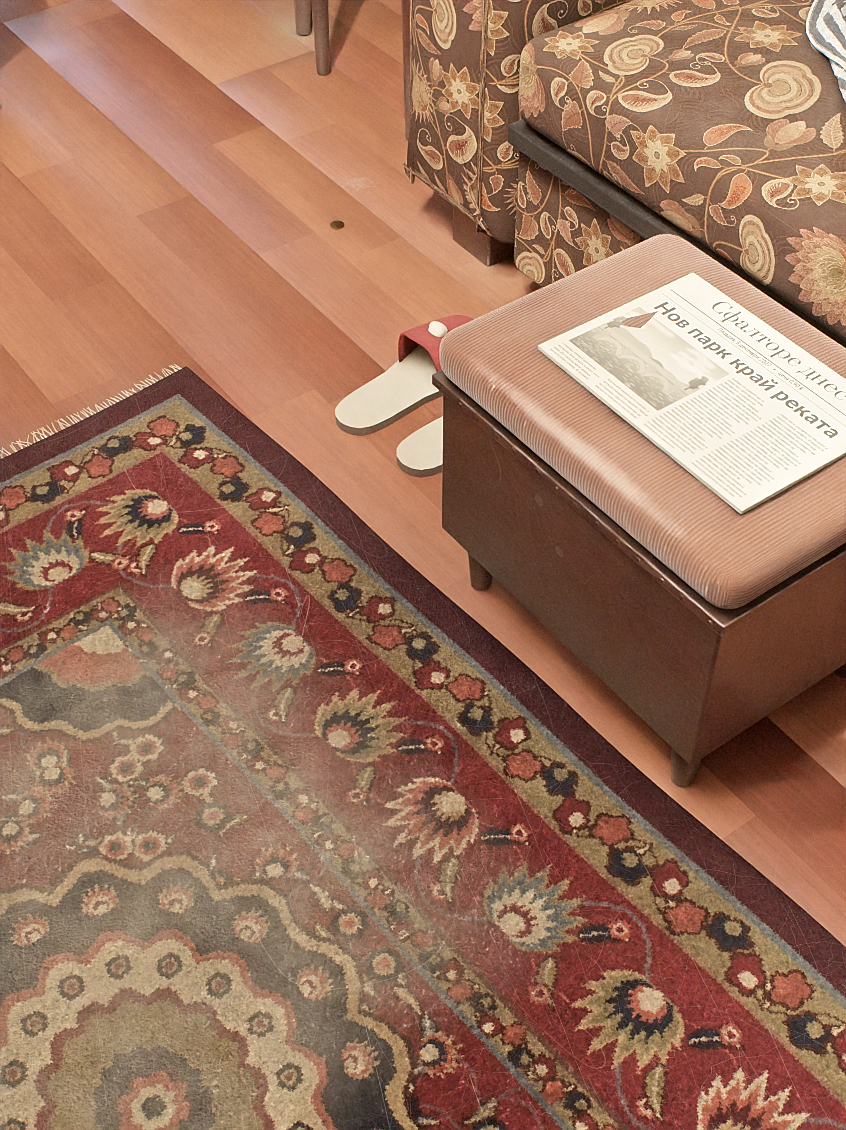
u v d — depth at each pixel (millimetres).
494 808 1556
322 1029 1389
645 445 1398
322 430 1975
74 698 1657
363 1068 1363
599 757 1600
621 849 1521
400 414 1985
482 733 1622
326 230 2290
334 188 2370
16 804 1561
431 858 1515
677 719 1473
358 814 1551
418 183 2379
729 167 1644
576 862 1511
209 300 2170
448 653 1700
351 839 1531
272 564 1796
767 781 1589
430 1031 1387
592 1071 1360
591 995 1411
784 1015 1397
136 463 1919
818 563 1373
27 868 1508
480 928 1460
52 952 1444
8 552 1811
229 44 2691
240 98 2561
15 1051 1375
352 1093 1347
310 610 1746
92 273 2216
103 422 1974
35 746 1612
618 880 1497
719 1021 1393
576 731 1624
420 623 1731
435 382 1562
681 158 1682
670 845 1525
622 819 1546
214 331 2120
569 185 1885
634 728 1637
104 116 2522
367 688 1666
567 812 1552
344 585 1773
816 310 1605
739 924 1462
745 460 1371
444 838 1531
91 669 1686
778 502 1346
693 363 1468
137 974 1428
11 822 1546
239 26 2738
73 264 2232
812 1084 1351
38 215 2320
